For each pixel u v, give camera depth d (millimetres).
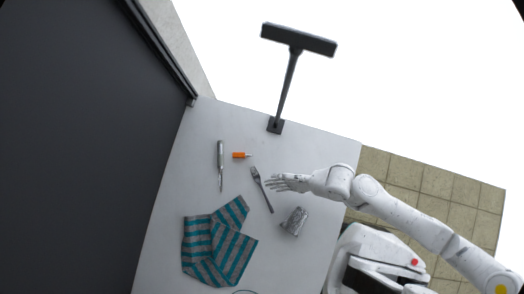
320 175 745
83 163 478
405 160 1712
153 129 768
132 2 436
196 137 975
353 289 1154
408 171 1700
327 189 694
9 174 297
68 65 363
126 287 836
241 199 937
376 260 1333
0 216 290
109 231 647
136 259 884
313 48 379
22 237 339
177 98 881
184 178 954
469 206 1655
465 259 563
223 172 956
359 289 1113
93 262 588
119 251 732
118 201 665
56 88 353
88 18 367
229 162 961
